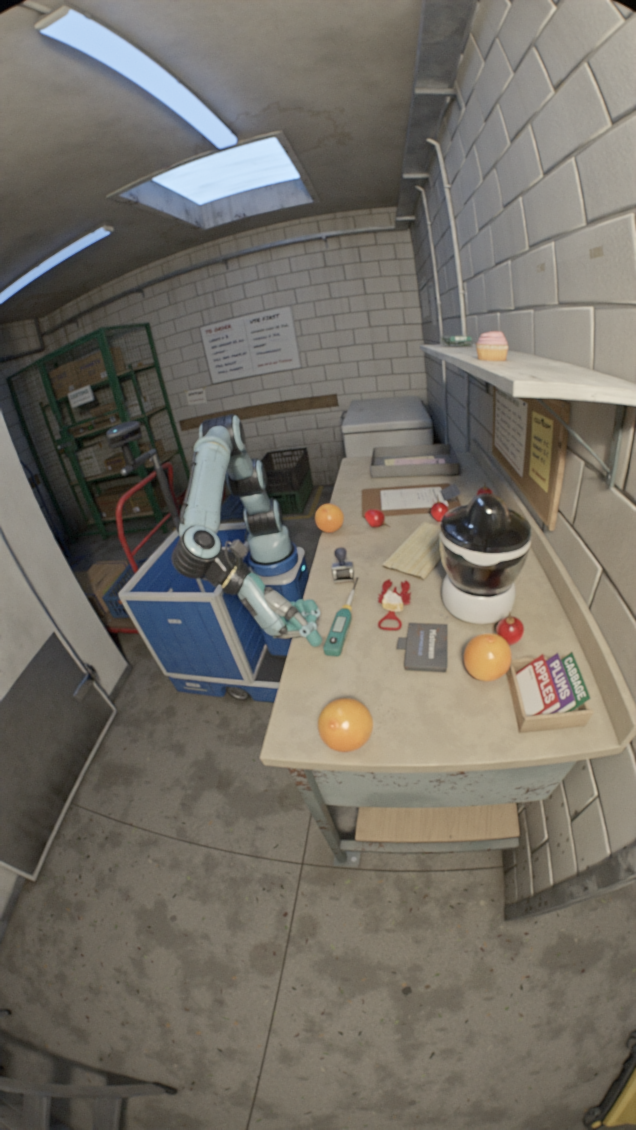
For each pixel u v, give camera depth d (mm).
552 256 491
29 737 1176
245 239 2420
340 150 1160
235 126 815
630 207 224
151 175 1056
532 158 365
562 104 178
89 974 685
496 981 625
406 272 2469
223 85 508
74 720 1445
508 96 275
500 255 746
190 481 727
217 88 519
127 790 1386
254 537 1417
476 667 575
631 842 360
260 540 1413
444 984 662
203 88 501
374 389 3152
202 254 2518
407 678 646
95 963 730
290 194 1869
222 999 678
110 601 2218
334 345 2957
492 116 384
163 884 1039
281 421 3456
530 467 856
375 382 3111
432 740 538
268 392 3295
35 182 697
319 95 650
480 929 793
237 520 3429
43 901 907
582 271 415
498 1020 504
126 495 1599
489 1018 519
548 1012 468
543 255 524
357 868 1059
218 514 714
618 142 153
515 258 668
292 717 616
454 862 1011
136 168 950
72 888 982
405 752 530
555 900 532
